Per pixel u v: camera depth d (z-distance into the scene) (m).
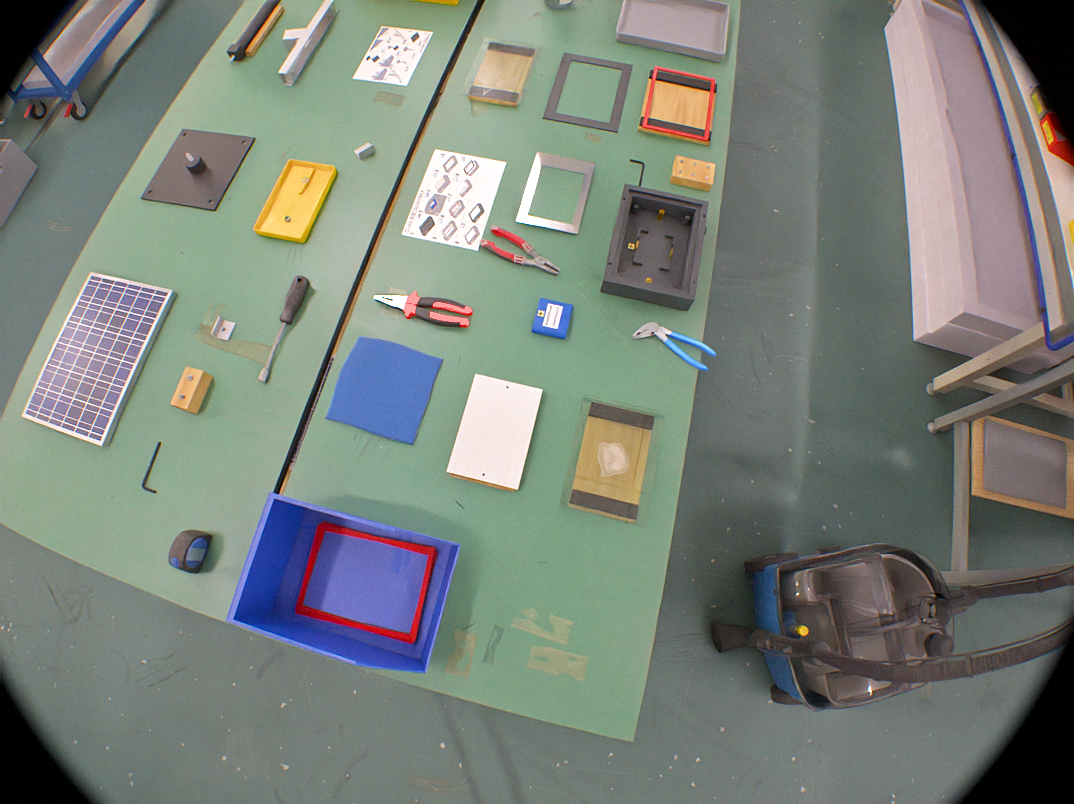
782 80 2.286
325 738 1.465
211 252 1.091
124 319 1.024
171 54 2.393
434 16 1.322
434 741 1.467
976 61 2.135
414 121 1.199
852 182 2.098
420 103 1.217
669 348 1.014
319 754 1.450
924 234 1.914
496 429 0.944
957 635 1.533
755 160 2.127
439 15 1.323
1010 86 1.428
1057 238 1.211
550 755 1.454
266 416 0.974
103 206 2.087
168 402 0.983
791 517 1.668
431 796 1.417
